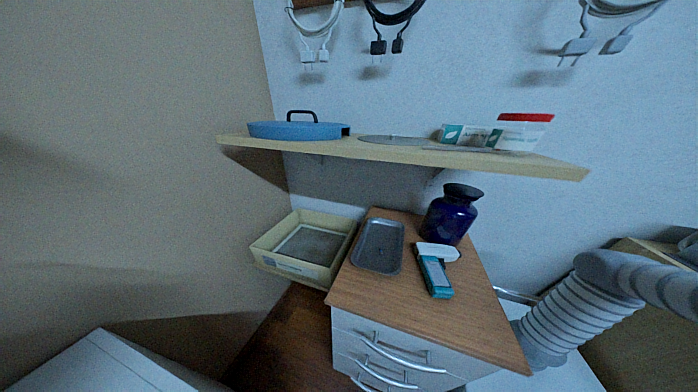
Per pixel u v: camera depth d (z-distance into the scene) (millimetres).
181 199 380
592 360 438
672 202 384
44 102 216
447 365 322
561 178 217
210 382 431
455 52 363
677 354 325
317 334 799
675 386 319
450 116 426
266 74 509
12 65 195
